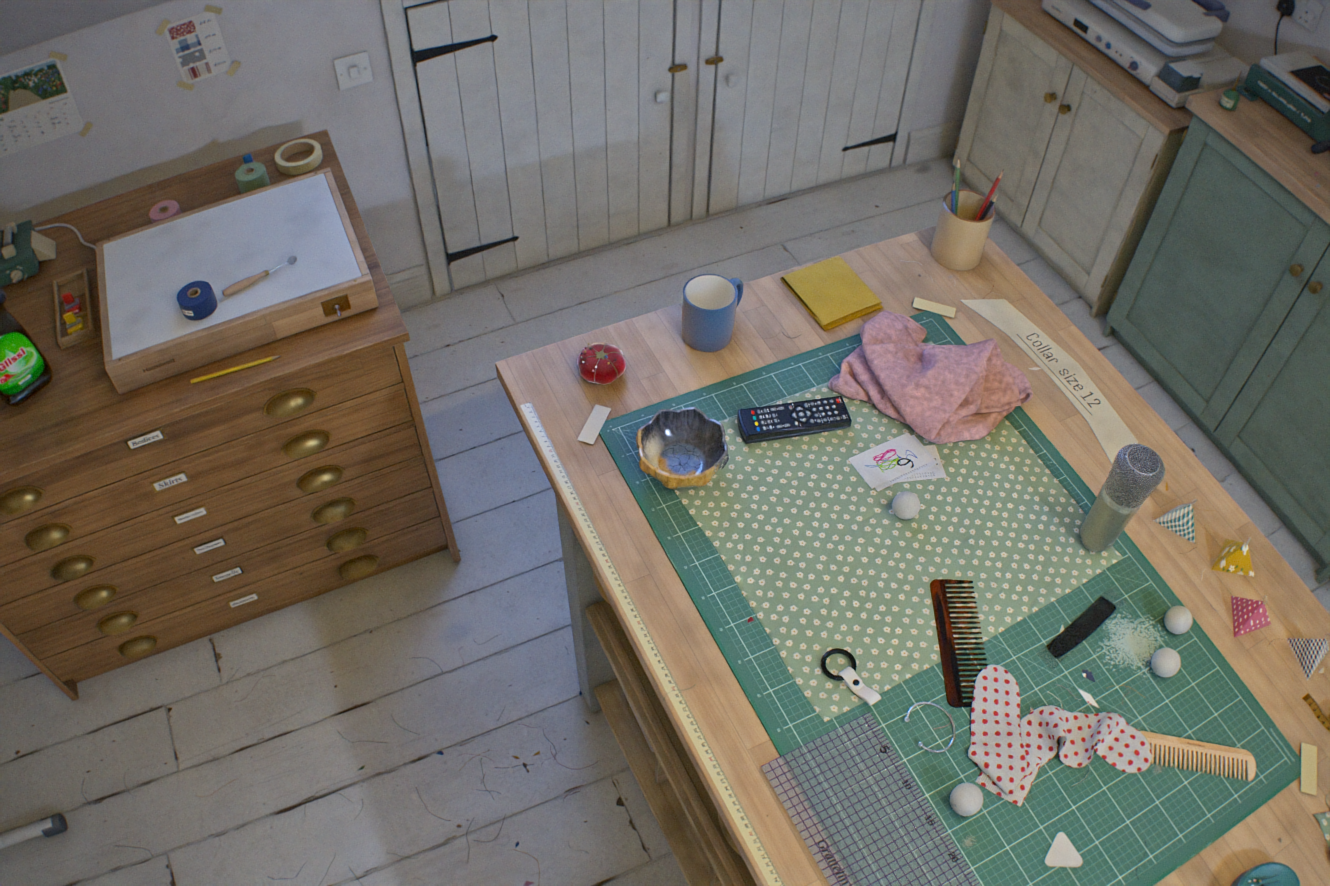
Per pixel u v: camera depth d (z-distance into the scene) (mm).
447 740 2081
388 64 2309
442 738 2083
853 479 1381
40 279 1842
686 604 1259
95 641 1976
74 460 1611
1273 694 1173
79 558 1777
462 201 2704
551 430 1431
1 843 1814
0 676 2115
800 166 3178
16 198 2080
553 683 2172
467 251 2842
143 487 1735
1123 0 2480
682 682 1192
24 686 2103
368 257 1871
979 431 1413
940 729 1151
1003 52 2845
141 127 2119
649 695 1659
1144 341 2698
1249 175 2155
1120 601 1261
